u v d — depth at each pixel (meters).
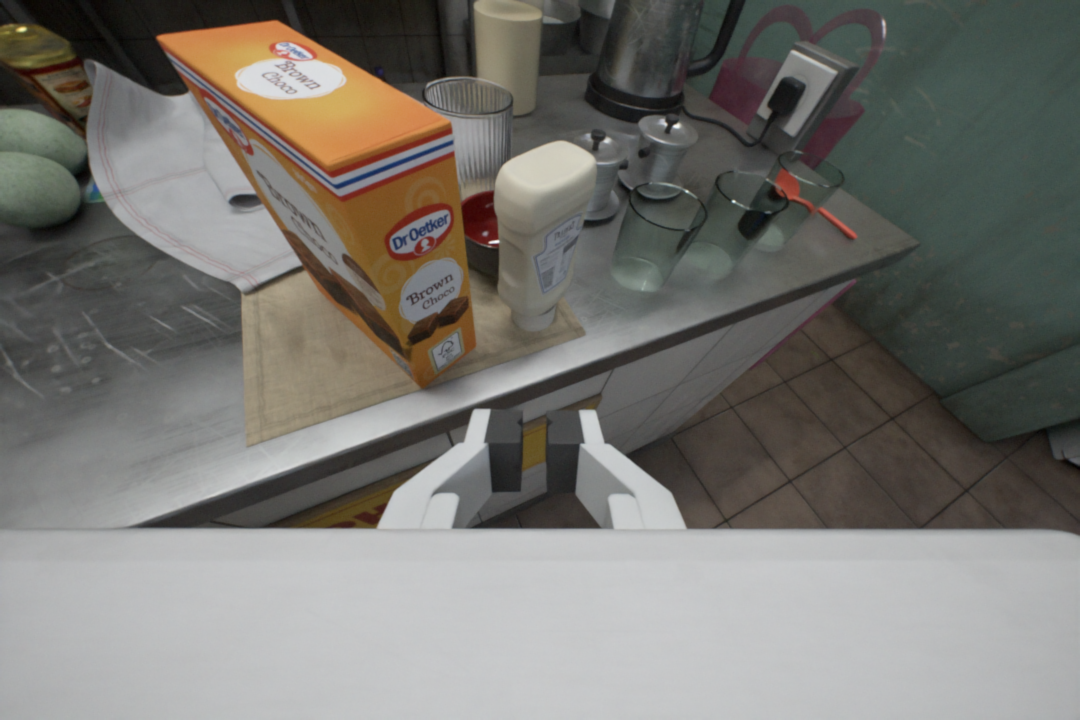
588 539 0.053
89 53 1.344
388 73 1.774
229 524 0.301
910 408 1.387
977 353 1.304
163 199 0.359
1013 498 1.217
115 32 1.332
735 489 1.132
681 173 0.510
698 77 1.960
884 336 1.549
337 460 0.249
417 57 1.772
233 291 0.311
